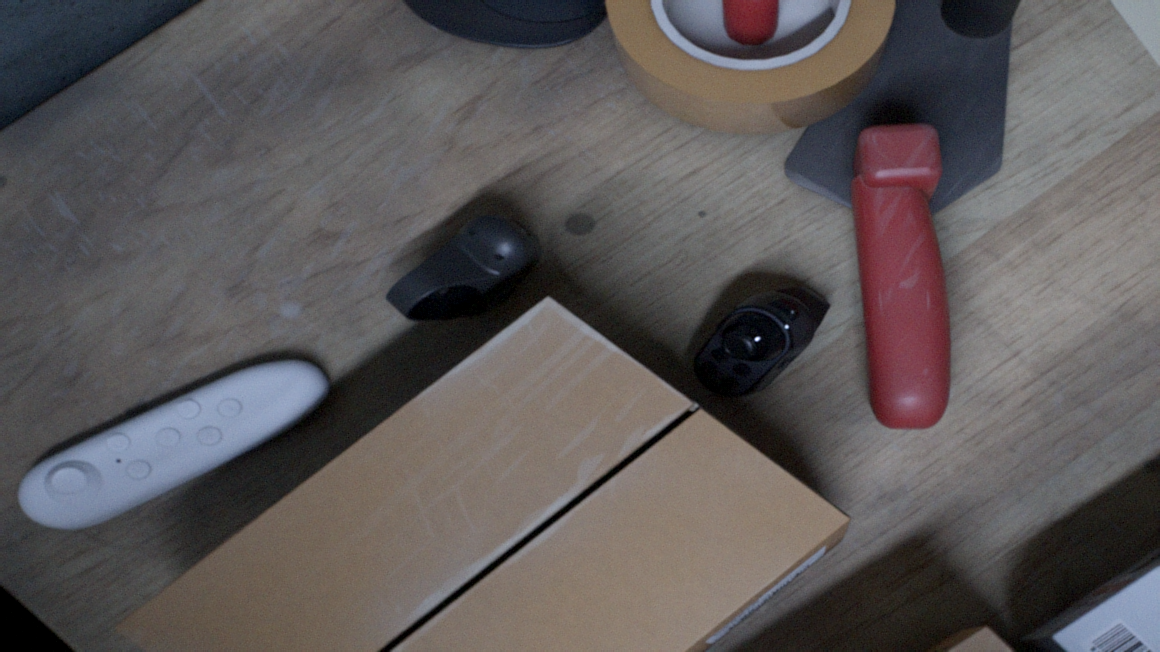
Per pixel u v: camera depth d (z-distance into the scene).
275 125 0.784
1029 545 0.748
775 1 0.727
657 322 0.767
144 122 0.784
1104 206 0.777
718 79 0.727
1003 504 0.751
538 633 0.622
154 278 0.770
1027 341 0.765
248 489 0.752
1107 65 0.789
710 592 0.625
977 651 0.621
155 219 0.776
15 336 0.765
